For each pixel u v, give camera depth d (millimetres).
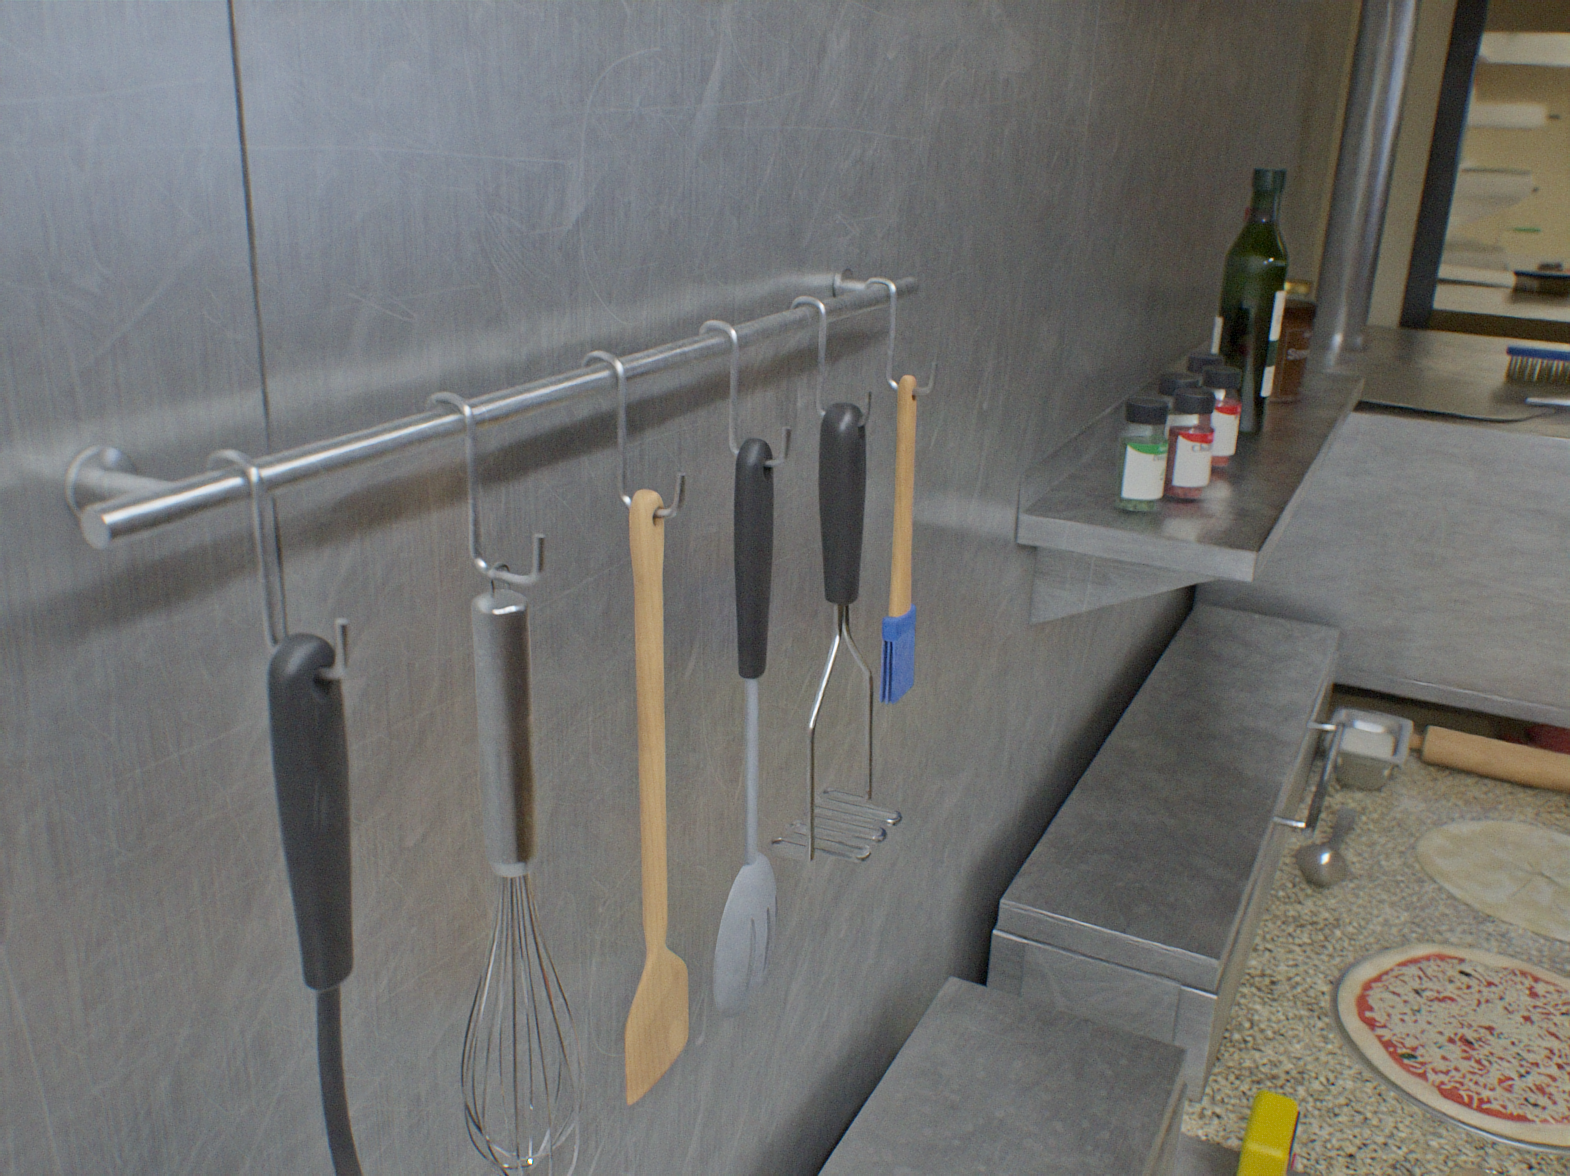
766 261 790
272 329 477
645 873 660
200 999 502
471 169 553
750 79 738
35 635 416
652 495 602
